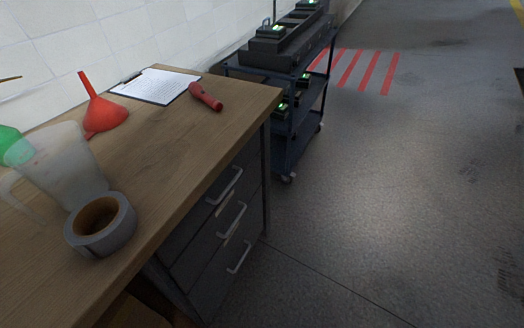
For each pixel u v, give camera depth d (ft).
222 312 3.688
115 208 1.551
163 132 2.196
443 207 4.628
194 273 2.392
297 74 3.593
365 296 3.664
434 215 4.524
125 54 3.089
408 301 3.577
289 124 4.122
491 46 9.314
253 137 2.662
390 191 5.001
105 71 2.934
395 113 6.931
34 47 2.323
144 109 2.540
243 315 3.632
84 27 2.615
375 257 4.065
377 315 3.483
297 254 4.230
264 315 3.606
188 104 2.525
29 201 1.728
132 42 3.123
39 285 1.281
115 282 1.270
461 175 5.133
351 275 3.895
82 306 1.181
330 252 4.198
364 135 6.365
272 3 5.970
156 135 2.172
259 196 3.460
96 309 1.215
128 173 1.842
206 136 2.088
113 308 2.903
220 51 4.759
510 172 5.086
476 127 6.166
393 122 6.642
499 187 4.849
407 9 13.916
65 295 1.228
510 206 4.542
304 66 3.774
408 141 6.036
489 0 13.151
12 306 1.222
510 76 7.688
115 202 1.493
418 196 4.852
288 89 5.029
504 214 4.439
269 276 4.006
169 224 1.531
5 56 2.181
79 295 1.220
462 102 6.986
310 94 5.274
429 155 5.627
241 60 3.959
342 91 8.108
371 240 4.283
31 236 1.509
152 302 3.328
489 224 4.324
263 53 3.659
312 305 3.641
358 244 4.253
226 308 3.722
